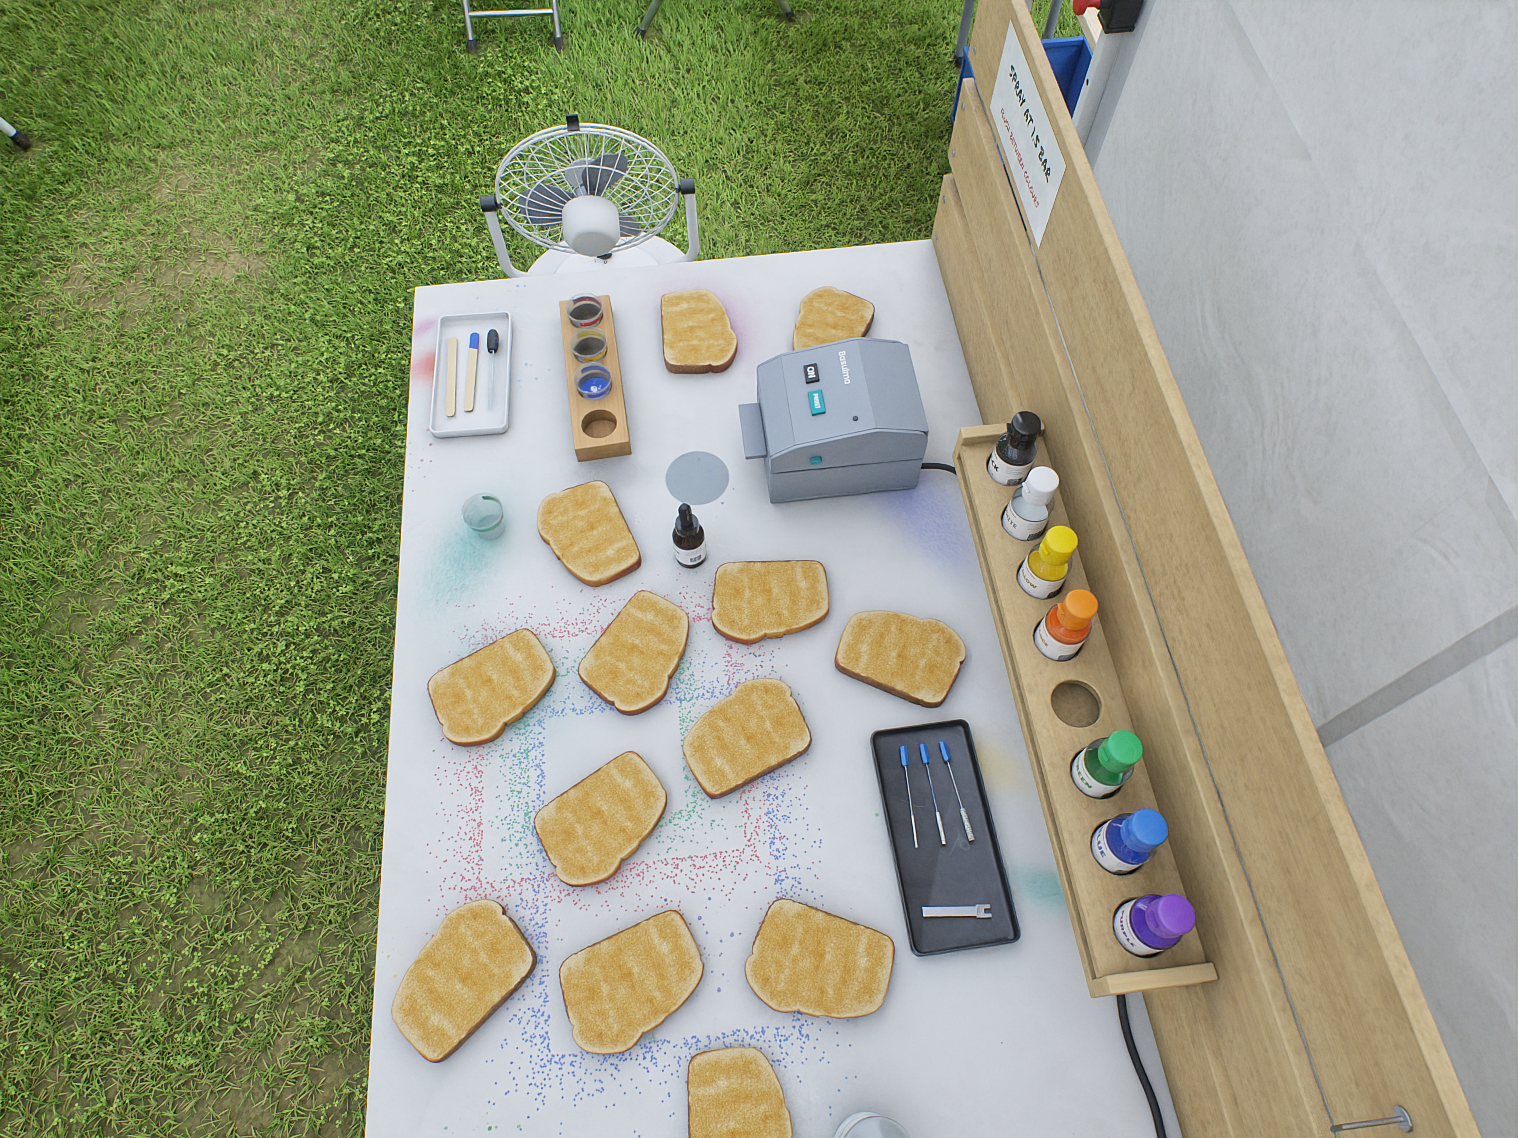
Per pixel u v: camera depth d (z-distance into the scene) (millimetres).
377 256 2220
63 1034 1504
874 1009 809
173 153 2414
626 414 1111
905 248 1228
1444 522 717
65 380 2089
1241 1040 664
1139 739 707
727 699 935
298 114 2462
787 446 969
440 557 1026
